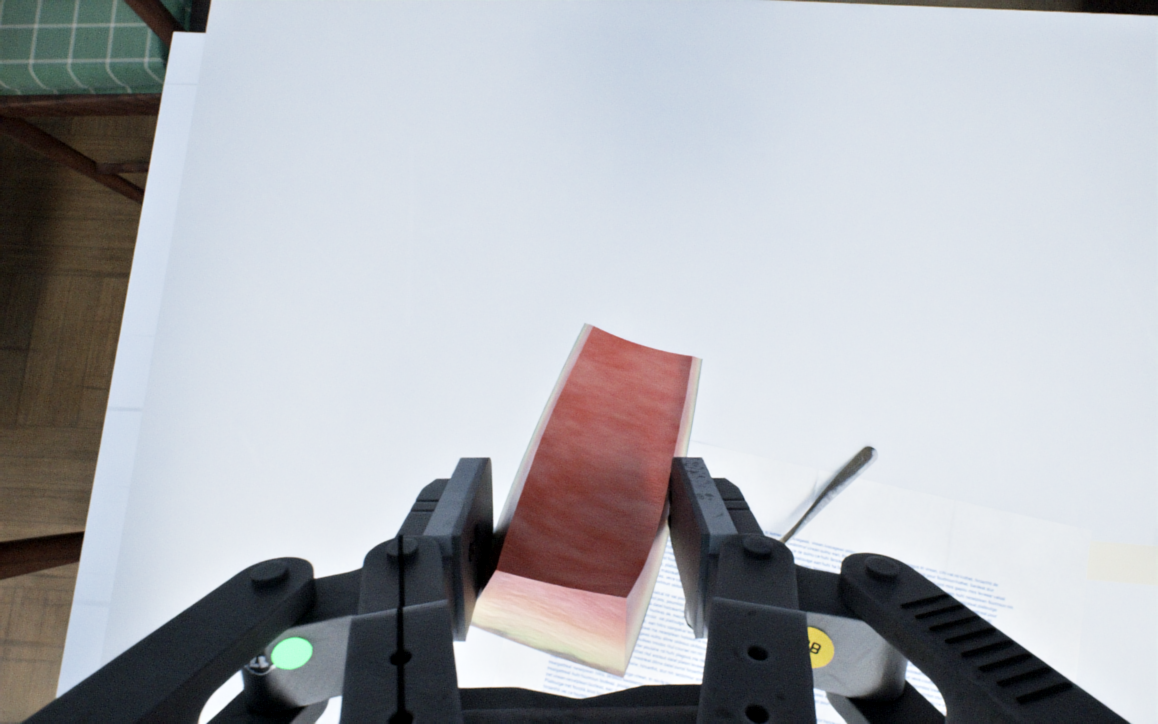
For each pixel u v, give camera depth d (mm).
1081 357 463
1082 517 446
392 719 62
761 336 469
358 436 463
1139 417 456
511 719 69
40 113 920
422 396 466
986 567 441
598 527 138
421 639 73
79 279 1294
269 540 452
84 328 1278
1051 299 470
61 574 1205
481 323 474
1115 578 439
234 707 93
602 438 150
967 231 479
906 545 444
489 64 506
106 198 1320
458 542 107
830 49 504
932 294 472
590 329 155
